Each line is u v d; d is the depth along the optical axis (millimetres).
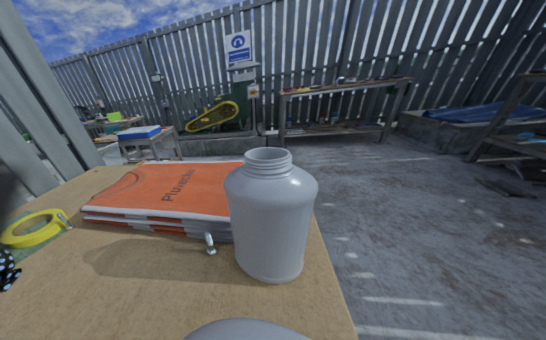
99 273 300
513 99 1265
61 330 231
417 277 819
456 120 1698
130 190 452
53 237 404
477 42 1927
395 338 653
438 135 1786
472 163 1529
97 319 236
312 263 261
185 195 389
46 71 663
